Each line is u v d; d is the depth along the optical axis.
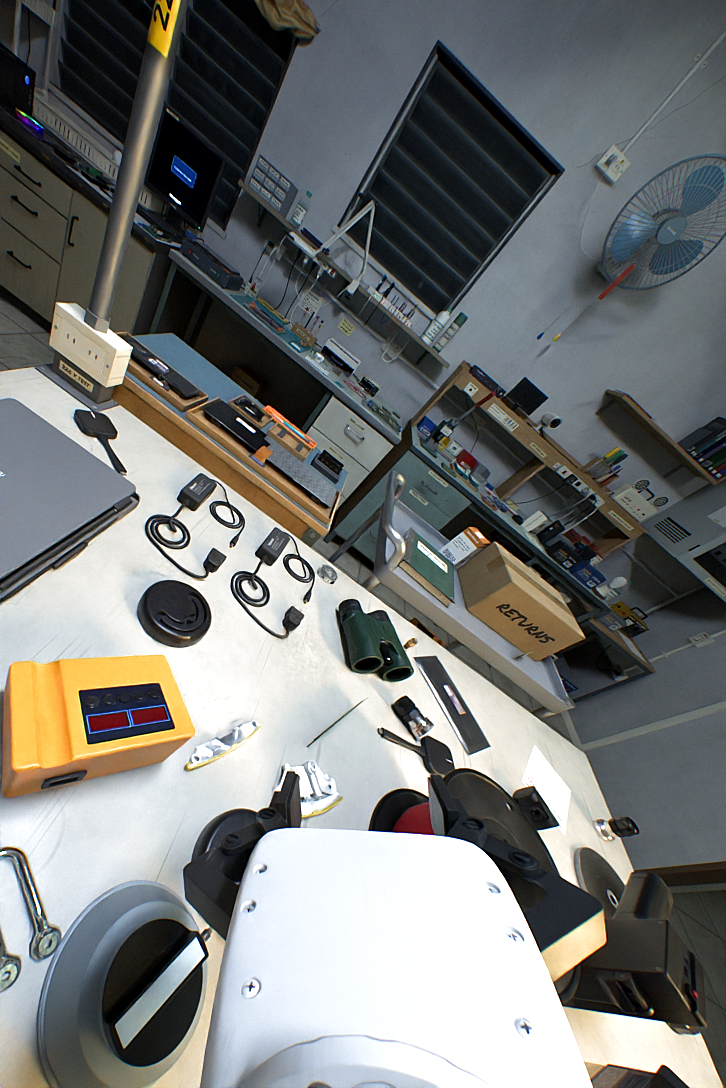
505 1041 0.085
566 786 0.793
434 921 0.116
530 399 2.157
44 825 0.313
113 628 0.455
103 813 0.340
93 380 0.687
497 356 2.198
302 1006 0.095
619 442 2.263
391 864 0.142
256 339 2.503
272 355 2.529
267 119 1.923
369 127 1.843
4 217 1.901
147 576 0.532
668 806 2.067
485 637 0.938
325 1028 0.089
